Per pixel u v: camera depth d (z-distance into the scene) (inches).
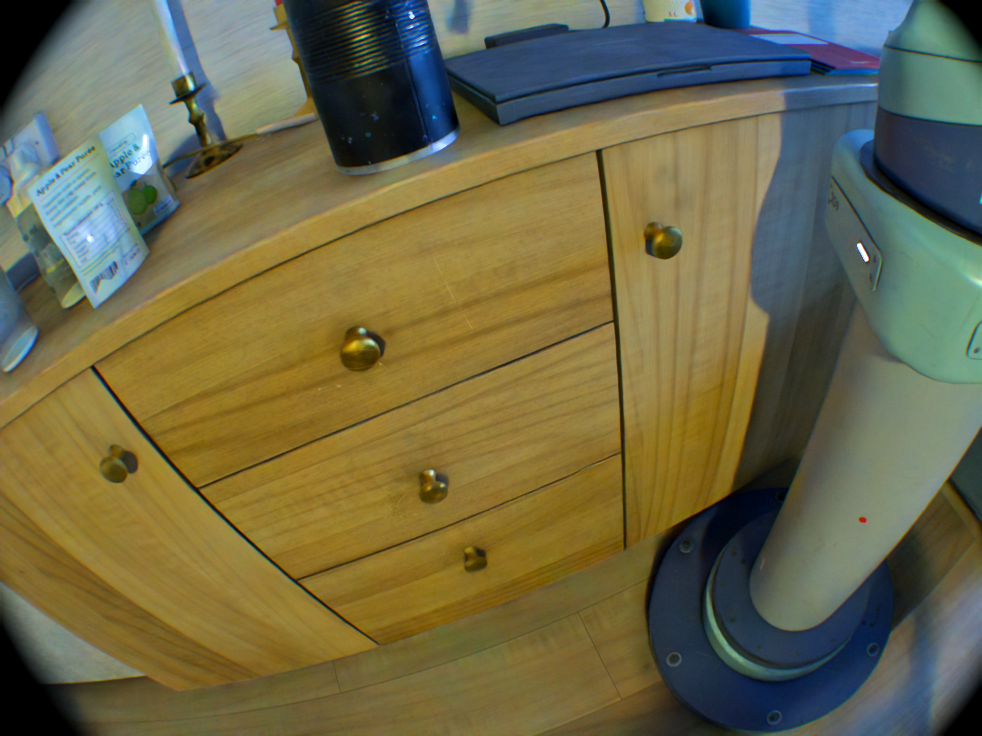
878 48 32.09
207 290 12.09
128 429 13.91
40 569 15.58
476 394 18.51
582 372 19.72
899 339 9.63
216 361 13.94
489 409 19.20
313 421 16.67
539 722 28.51
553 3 24.58
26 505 13.44
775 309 21.87
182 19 17.75
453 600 27.96
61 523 14.75
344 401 16.64
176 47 16.69
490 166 13.00
